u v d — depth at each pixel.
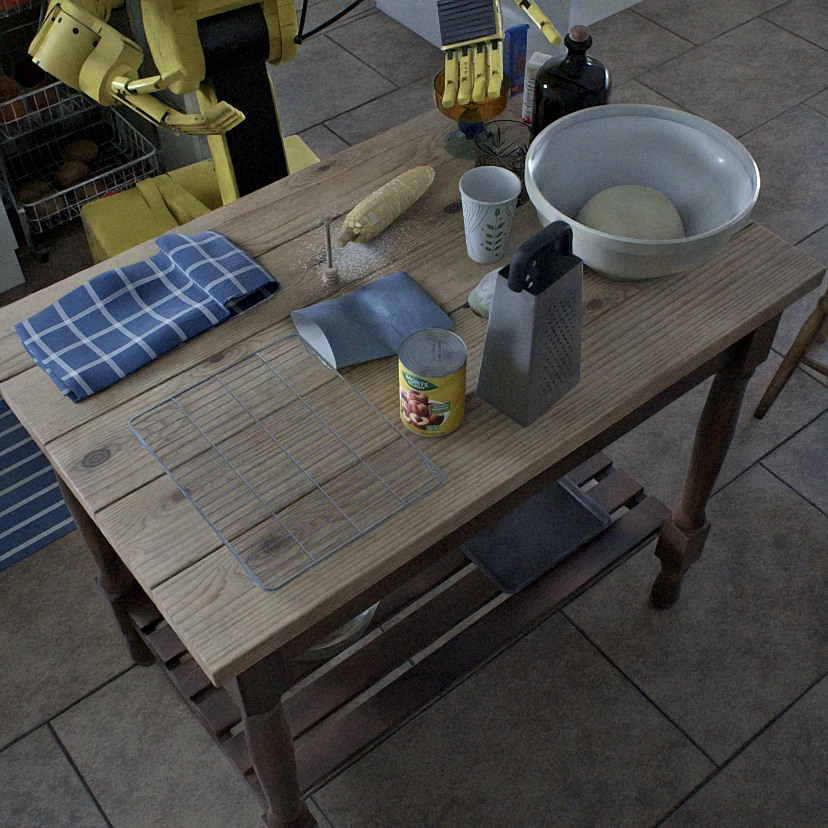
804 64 3.314
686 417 2.384
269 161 1.935
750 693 1.953
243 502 1.196
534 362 1.199
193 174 2.354
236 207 1.537
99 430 1.267
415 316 1.370
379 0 3.507
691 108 3.165
